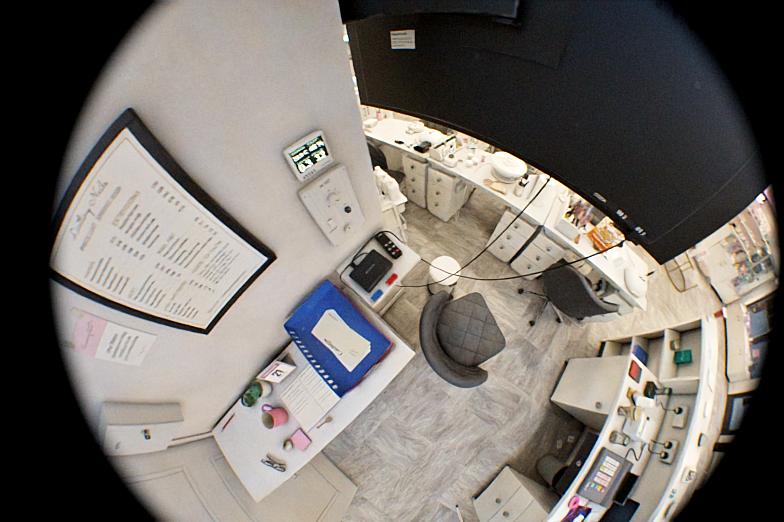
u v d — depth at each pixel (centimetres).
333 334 62.2
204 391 39.9
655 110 12.0
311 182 42.7
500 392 130.6
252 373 61.6
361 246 78.9
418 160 167.3
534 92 26.4
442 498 88.0
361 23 31.9
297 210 44.8
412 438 116.3
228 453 42.7
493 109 35.3
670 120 10.8
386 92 50.2
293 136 32.0
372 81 49.3
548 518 34.3
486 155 144.1
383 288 70.0
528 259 153.2
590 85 18.1
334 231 58.0
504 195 130.1
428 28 26.8
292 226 46.4
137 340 16.4
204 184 22.3
